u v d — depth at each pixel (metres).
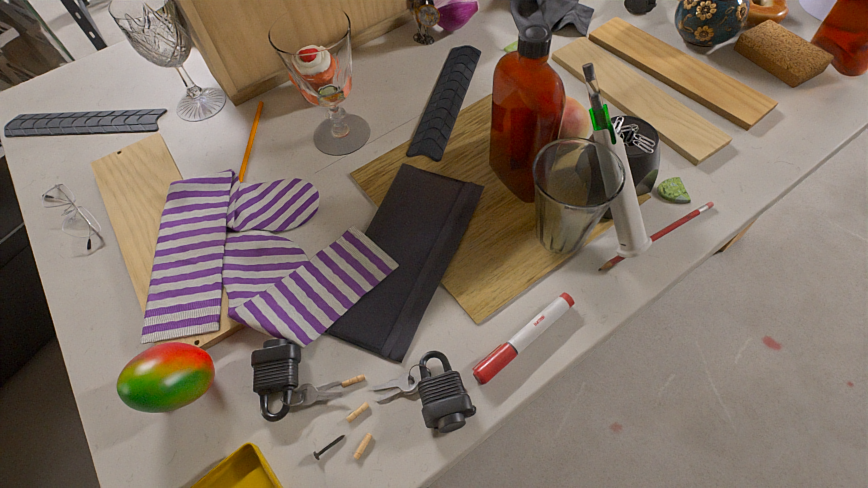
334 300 0.552
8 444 1.283
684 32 0.739
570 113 0.594
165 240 0.601
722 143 0.632
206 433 0.487
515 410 0.484
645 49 0.744
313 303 0.554
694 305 1.368
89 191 0.675
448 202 0.614
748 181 0.611
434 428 0.457
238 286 0.561
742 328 1.323
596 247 0.574
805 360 1.265
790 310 1.341
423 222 0.601
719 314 1.348
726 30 0.710
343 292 0.556
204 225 0.607
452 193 0.621
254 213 0.626
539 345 0.513
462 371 0.504
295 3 0.706
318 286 0.566
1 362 1.328
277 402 0.499
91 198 0.668
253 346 0.534
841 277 1.384
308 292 0.562
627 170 0.514
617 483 1.141
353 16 0.778
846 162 1.603
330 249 0.593
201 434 0.487
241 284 0.564
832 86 0.691
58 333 0.559
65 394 1.347
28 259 1.277
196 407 0.502
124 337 0.550
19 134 0.745
